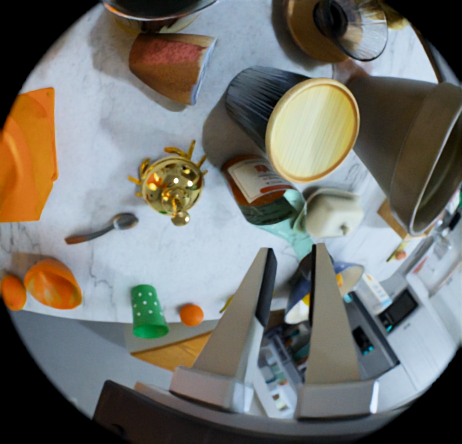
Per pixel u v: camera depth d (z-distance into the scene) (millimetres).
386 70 313
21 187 154
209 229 411
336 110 188
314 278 79
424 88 178
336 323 61
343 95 179
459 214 1851
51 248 293
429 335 1697
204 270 482
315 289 74
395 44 274
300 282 626
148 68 169
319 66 279
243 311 76
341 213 436
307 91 166
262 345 4728
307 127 190
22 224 238
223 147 319
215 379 55
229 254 478
